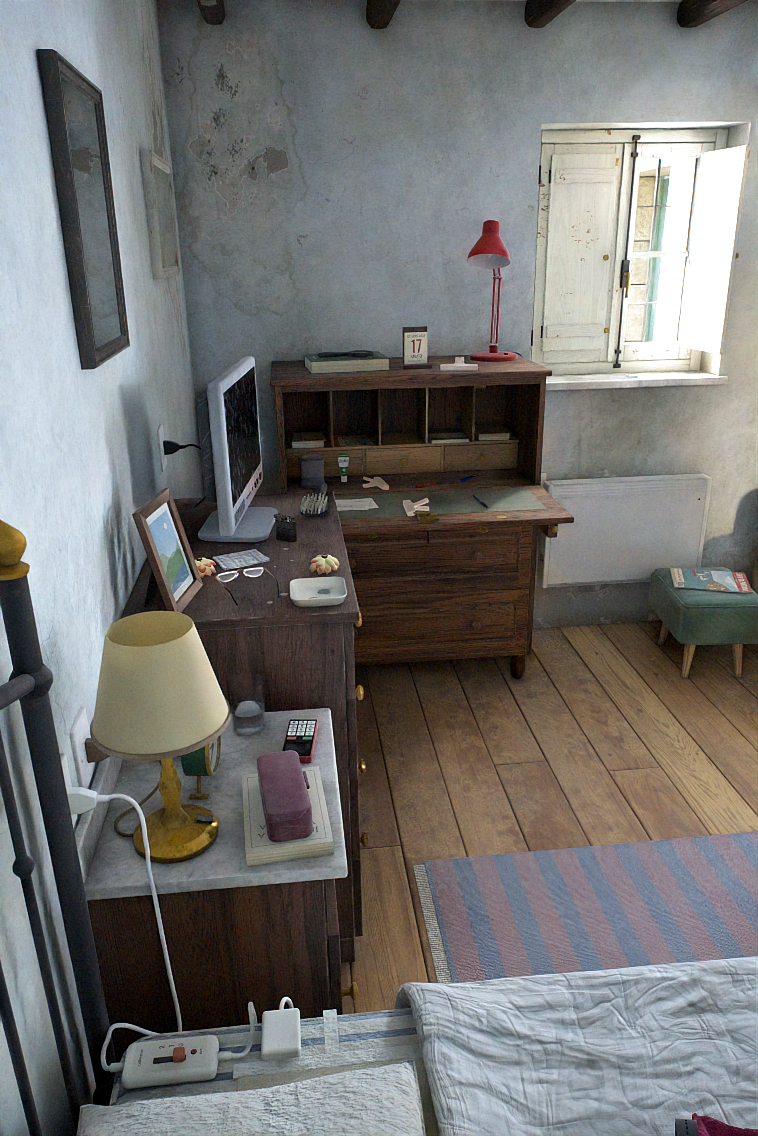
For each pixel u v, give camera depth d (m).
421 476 2.976
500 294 3.034
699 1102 0.994
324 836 1.213
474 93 2.791
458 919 2.018
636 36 2.781
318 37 2.687
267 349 3.019
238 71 2.696
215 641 1.586
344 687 1.651
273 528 2.055
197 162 2.778
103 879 1.173
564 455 3.284
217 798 1.341
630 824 2.344
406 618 2.975
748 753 2.656
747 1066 1.035
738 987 1.145
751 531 3.491
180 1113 0.879
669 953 1.910
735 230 2.931
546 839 2.292
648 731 2.786
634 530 3.328
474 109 2.809
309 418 3.109
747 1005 1.117
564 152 3.028
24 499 1.062
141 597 1.662
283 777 1.264
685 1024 1.092
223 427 1.744
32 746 0.965
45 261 1.215
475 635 3.033
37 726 0.954
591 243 3.135
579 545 3.326
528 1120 0.963
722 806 2.411
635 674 3.154
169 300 2.528
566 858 2.211
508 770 2.595
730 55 2.831
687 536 3.362
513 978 1.166
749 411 3.297
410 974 1.875
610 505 3.278
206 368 3.021
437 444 2.990
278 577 1.749
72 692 1.234
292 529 1.944
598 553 3.347
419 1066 1.047
